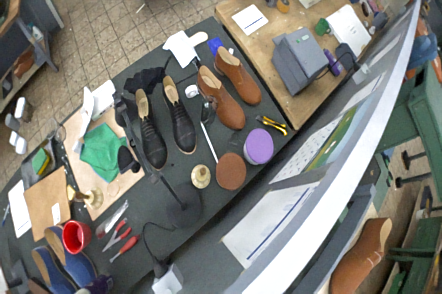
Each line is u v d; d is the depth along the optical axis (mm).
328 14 1250
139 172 732
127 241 666
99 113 730
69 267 520
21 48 1409
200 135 813
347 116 532
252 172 812
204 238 758
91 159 692
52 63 1512
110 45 1815
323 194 251
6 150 1320
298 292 404
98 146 691
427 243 1219
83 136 712
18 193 591
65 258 518
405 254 1605
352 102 610
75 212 647
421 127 449
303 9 1195
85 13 1867
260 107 890
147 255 667
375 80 538
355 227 418
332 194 252
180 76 861
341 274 391
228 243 477
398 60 389
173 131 761
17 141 1324
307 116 974
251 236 400
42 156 629
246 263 307
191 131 760
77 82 1661
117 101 485
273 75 996
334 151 405
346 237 421
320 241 233
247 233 436
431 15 3096
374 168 1014
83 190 671
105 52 1787
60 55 1691
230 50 872
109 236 656
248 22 1060
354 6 1399
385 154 1241
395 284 1422
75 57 1717
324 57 857
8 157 1313
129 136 761
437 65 978
